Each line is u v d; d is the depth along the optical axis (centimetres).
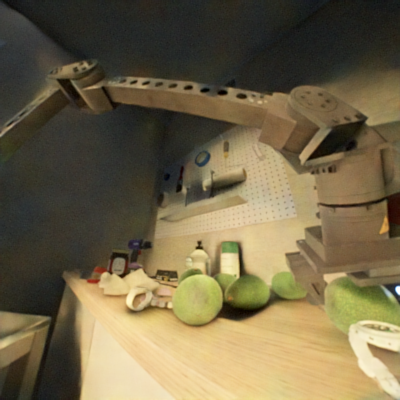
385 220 11.1
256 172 66.8
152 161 140.0
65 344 39.5
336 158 11.4
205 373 9.9
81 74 22.4
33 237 64.7
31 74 76.2
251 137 75.5
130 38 96.3
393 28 44.8
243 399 7.6
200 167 95.9
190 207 74.6
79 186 87.1
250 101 17.1
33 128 25.0
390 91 41.2
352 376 8.7
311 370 9.8
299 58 72.4
